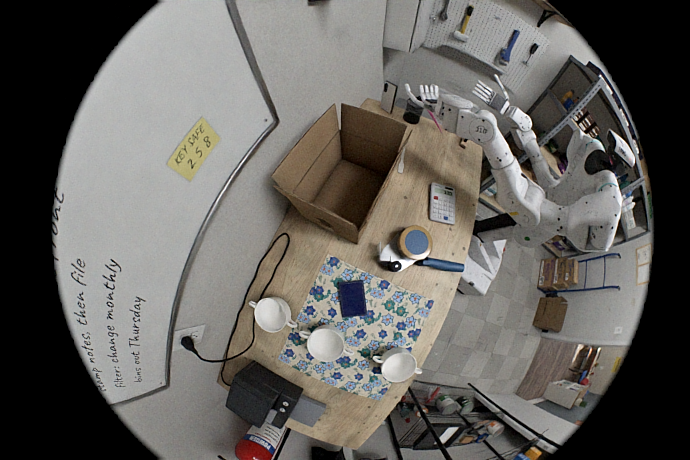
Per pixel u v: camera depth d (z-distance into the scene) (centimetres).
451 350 120.6
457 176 61.5
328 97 45.3
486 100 47.6
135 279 12.0
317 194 57.6
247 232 41.1
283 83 27.1
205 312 32.1
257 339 46.1
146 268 14.2
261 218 44.9
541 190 32.0
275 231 55.6
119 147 5.7
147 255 14.3
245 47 13.5
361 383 42.9
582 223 17.4
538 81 45.5
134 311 11.2
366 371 44.1
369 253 53.8
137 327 11.2
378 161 53.7
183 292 24.1
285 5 11.9
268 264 52.7
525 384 95.3
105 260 6.4
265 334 46.8
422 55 85.2
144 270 13.8
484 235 83.6
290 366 44.1
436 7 40.3
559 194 34.3
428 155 63.7
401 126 37.4
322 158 47.6
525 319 122.5
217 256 32.7
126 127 5.5
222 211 30.0
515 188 34.0
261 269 52.2
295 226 55.9
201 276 28.9
